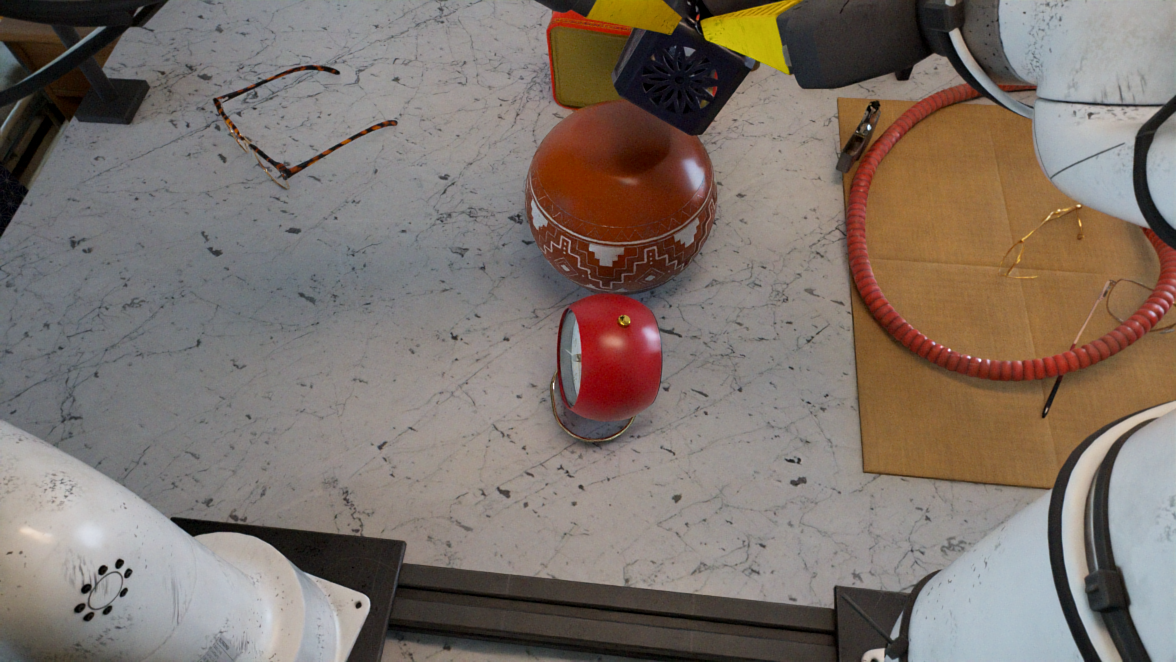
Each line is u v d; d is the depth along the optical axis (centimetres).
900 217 77.8
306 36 95.5
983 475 64.2
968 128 83.4
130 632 36.4
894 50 38.4
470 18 96.1
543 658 58.8
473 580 57.9
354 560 58.4
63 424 70.2
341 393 70.7
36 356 73.9
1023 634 19.3
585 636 55.7
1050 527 17.5
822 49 38.8
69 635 33.1
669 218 65.2
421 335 73.5
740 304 73.9
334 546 59.0
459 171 83.6
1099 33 30.0
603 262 66.8
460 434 68.3
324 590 56.8
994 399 67.6
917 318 71.9
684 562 62.0
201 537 51.9
